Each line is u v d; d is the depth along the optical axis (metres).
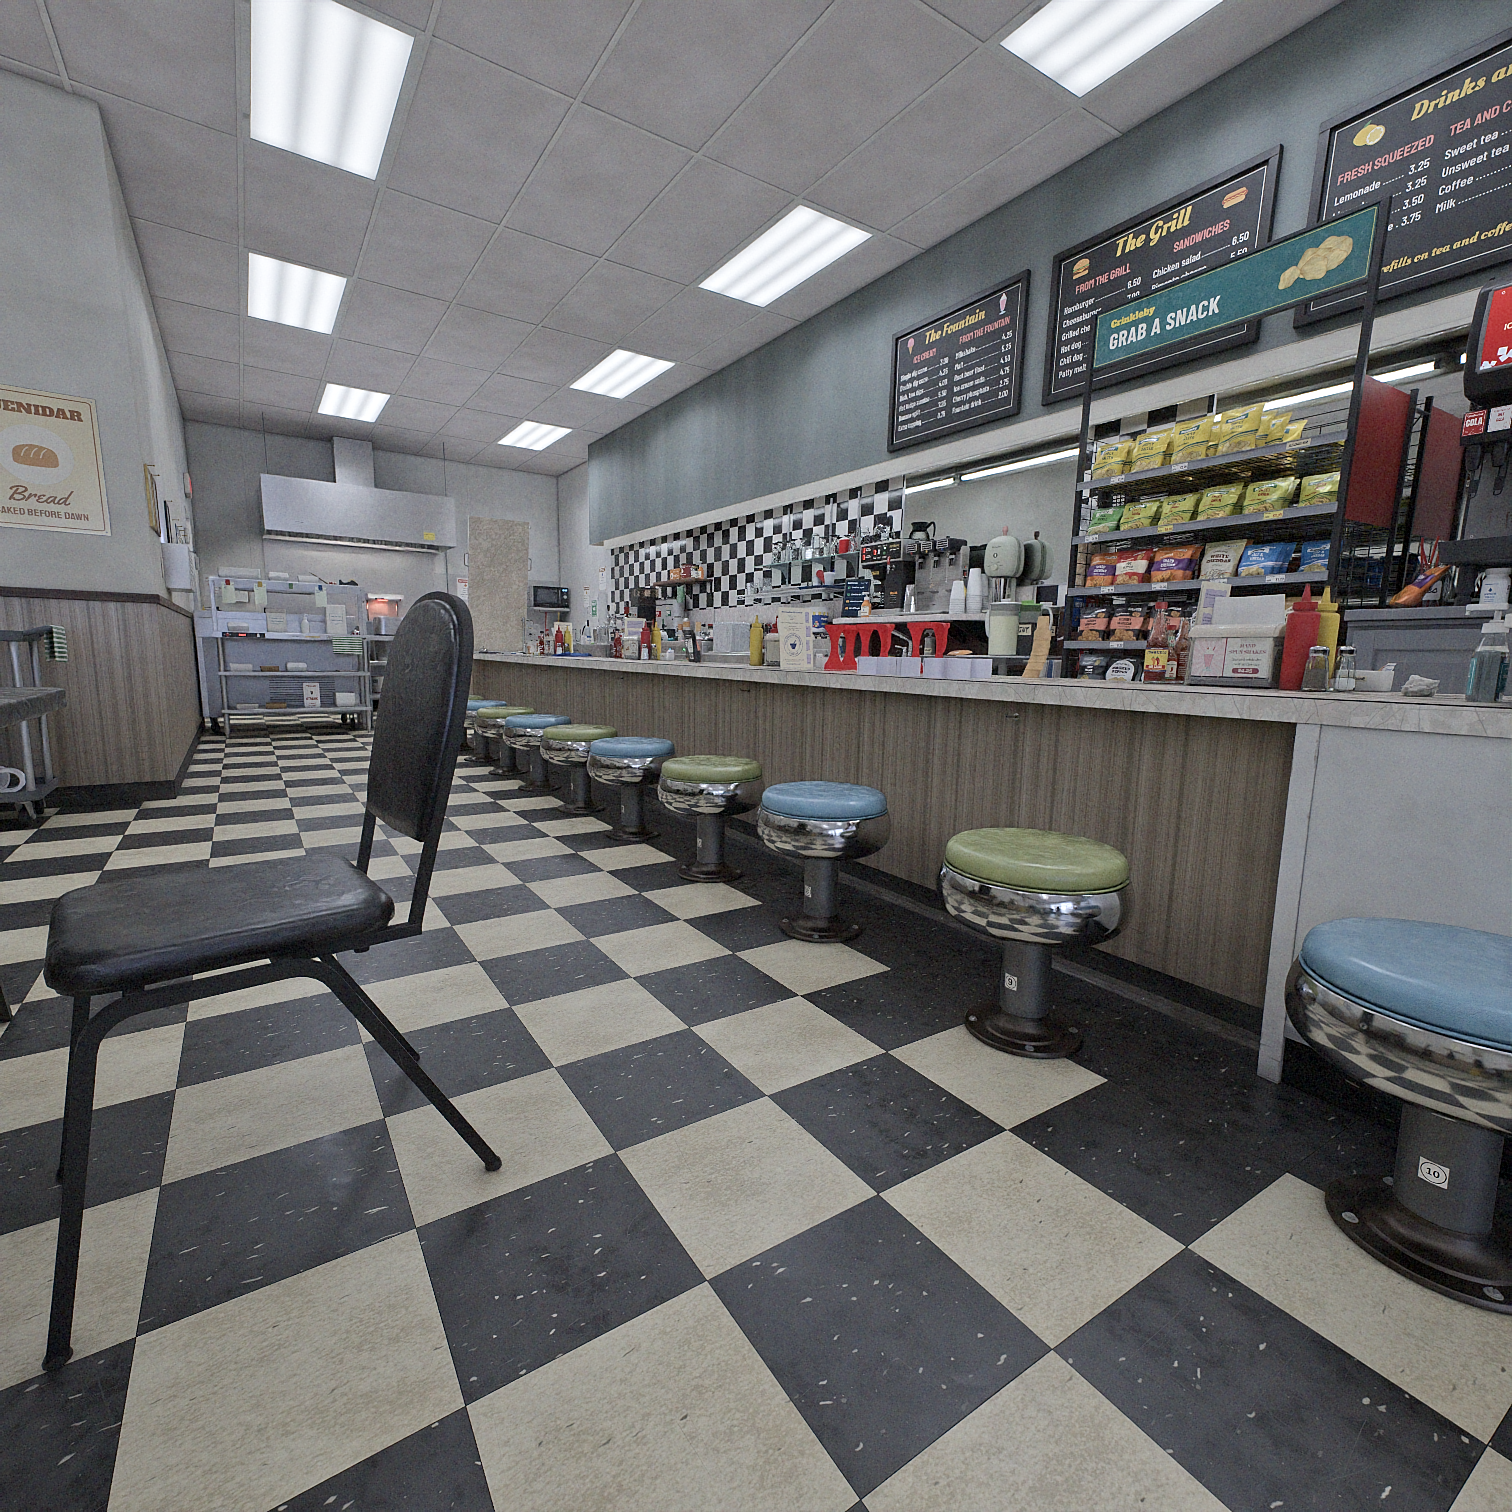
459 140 3.731
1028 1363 0.921
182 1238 1.094
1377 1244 1.111
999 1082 1.506
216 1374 0.897
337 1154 1.267
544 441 9.012
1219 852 1.712
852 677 2.502
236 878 1.202
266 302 5.559
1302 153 3.039
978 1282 1.033
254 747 6.032
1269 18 2.990
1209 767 1.718
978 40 3.074
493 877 2.767
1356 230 2.685
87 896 1.109
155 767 3.982
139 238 4.756
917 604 4.882
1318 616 1.727
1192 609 3.230
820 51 3.139
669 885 2.707
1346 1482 0.809
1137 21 2.997
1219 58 3.176
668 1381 0.889
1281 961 1.508
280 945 1.025
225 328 6.041
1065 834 1.747
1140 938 1.877
